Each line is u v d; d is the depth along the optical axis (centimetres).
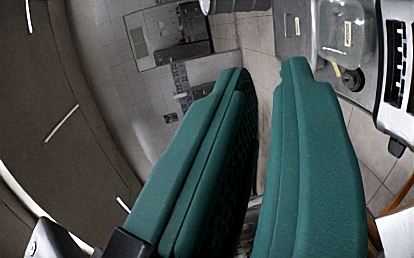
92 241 144.8
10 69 87.4
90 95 293.5
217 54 326.9
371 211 103.6
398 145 18.9
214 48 535.3
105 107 322.6
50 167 147.2
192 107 5.4
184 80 339.8
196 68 332.6
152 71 313.4
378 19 14.6
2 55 69.8
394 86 19.5
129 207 334.8
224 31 388.1
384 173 90.1
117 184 322.4
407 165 66.0
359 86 36.8
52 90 173.9
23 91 113.4
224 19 358.4
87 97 280.2
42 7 123.7
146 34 521.5
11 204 69.1
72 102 226.0
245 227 170.6
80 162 217.8
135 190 406.6
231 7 172.3
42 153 138.1
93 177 242.8
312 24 40.7
